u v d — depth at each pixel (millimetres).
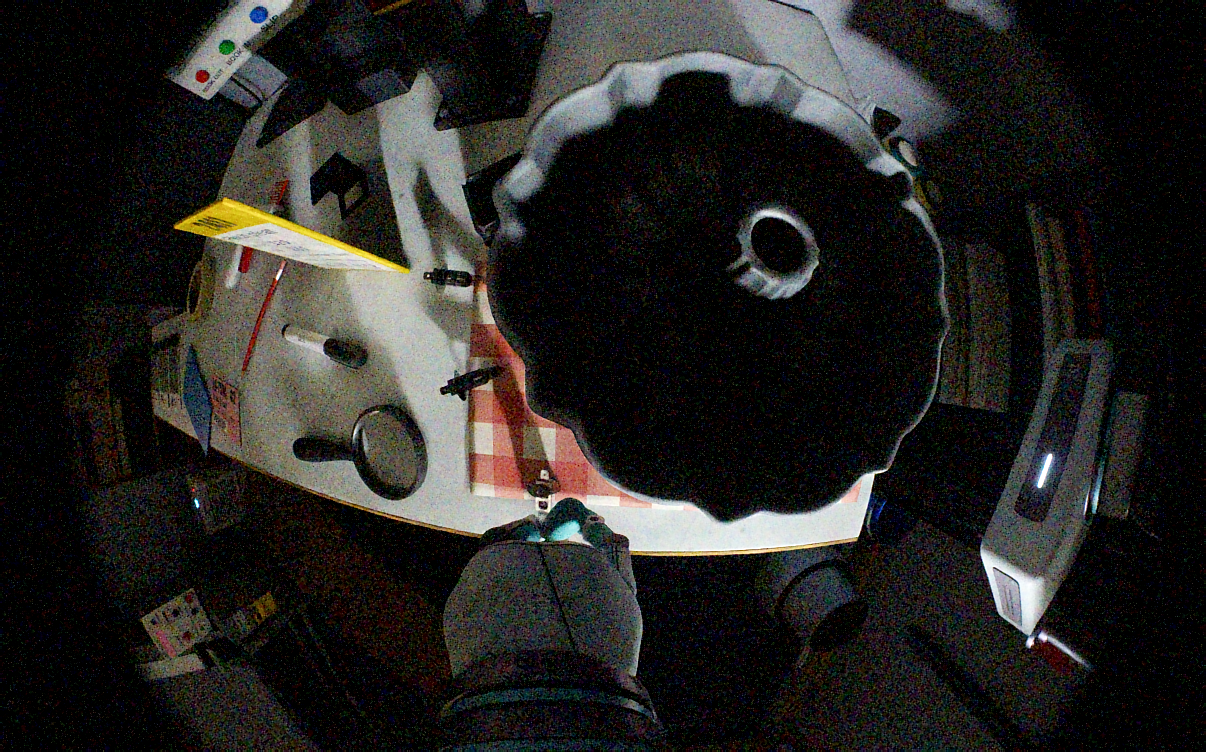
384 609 747
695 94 143
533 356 127
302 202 214
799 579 968
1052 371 123
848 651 1076
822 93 113
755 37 190
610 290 213
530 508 239
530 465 234
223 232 85
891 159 117
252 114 185
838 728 871
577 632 71
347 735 962
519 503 239
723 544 240
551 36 196
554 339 166
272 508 729
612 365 213
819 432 187
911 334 148
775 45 191
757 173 192
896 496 446
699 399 223
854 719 809
